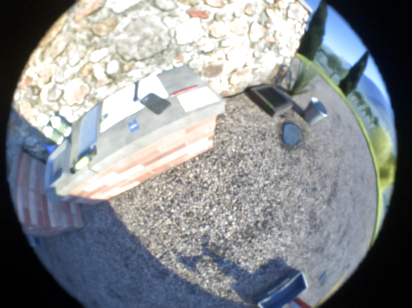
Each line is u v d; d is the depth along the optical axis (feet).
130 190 2.527
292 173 2.611
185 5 0.878
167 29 1.216
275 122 3.293
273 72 3.425
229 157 2.842
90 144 1.220
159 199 2.431
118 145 1.221
